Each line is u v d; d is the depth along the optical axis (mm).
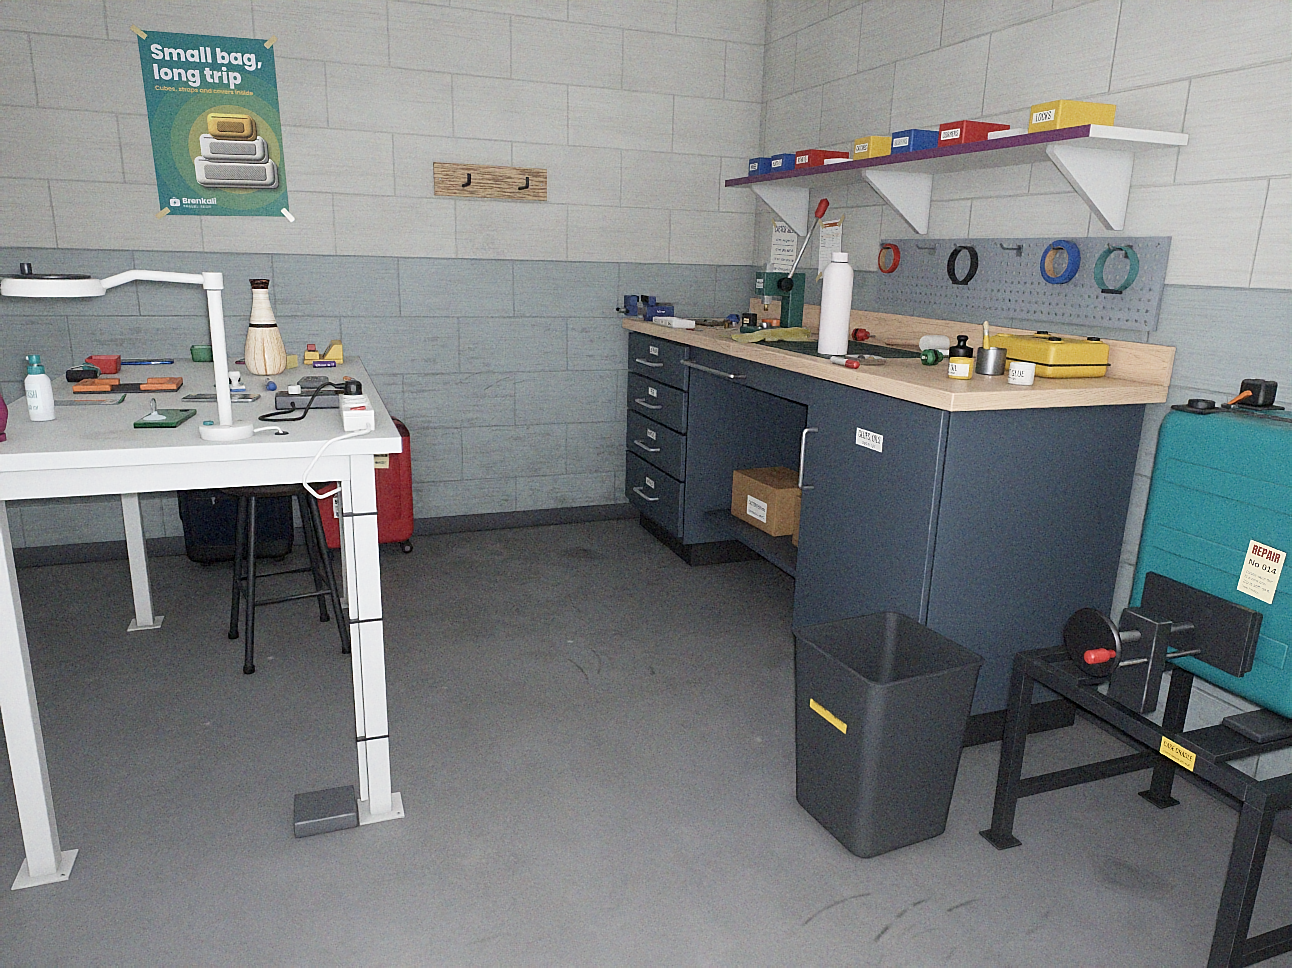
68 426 1673
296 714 2283
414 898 1649
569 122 3543
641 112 3633
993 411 1963
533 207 3574
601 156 3620
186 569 3273
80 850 1752
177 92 3057
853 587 2285
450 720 2275
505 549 3592
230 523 3218
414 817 1883
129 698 2339
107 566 3280
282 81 3162
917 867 1772
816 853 1805
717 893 1684
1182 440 1589
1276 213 1829
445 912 1616
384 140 3324
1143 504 2167
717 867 1756
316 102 3215
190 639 2697
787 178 3085
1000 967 1526
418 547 3586
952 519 1997
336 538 3359
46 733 2163
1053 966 1531
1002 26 2494
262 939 1541
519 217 3565
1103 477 2129
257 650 2637
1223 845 1867
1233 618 1469
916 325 2895
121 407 1879
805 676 1869
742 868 1755
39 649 2603
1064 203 2332
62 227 3039
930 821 1842
